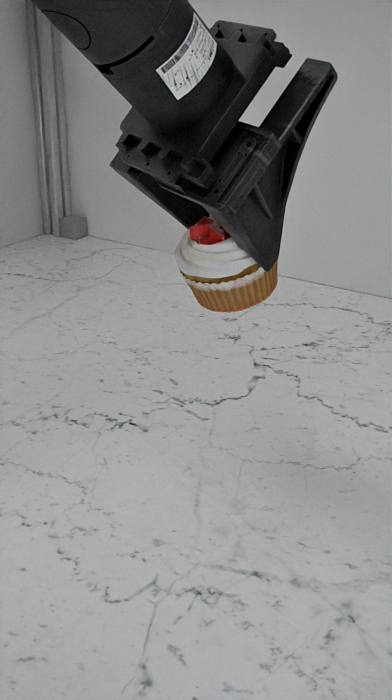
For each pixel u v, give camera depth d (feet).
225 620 1.333
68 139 3.386
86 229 3.498
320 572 1.447
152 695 1.187
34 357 2.314
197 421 1.967
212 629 1.314
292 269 2.983
